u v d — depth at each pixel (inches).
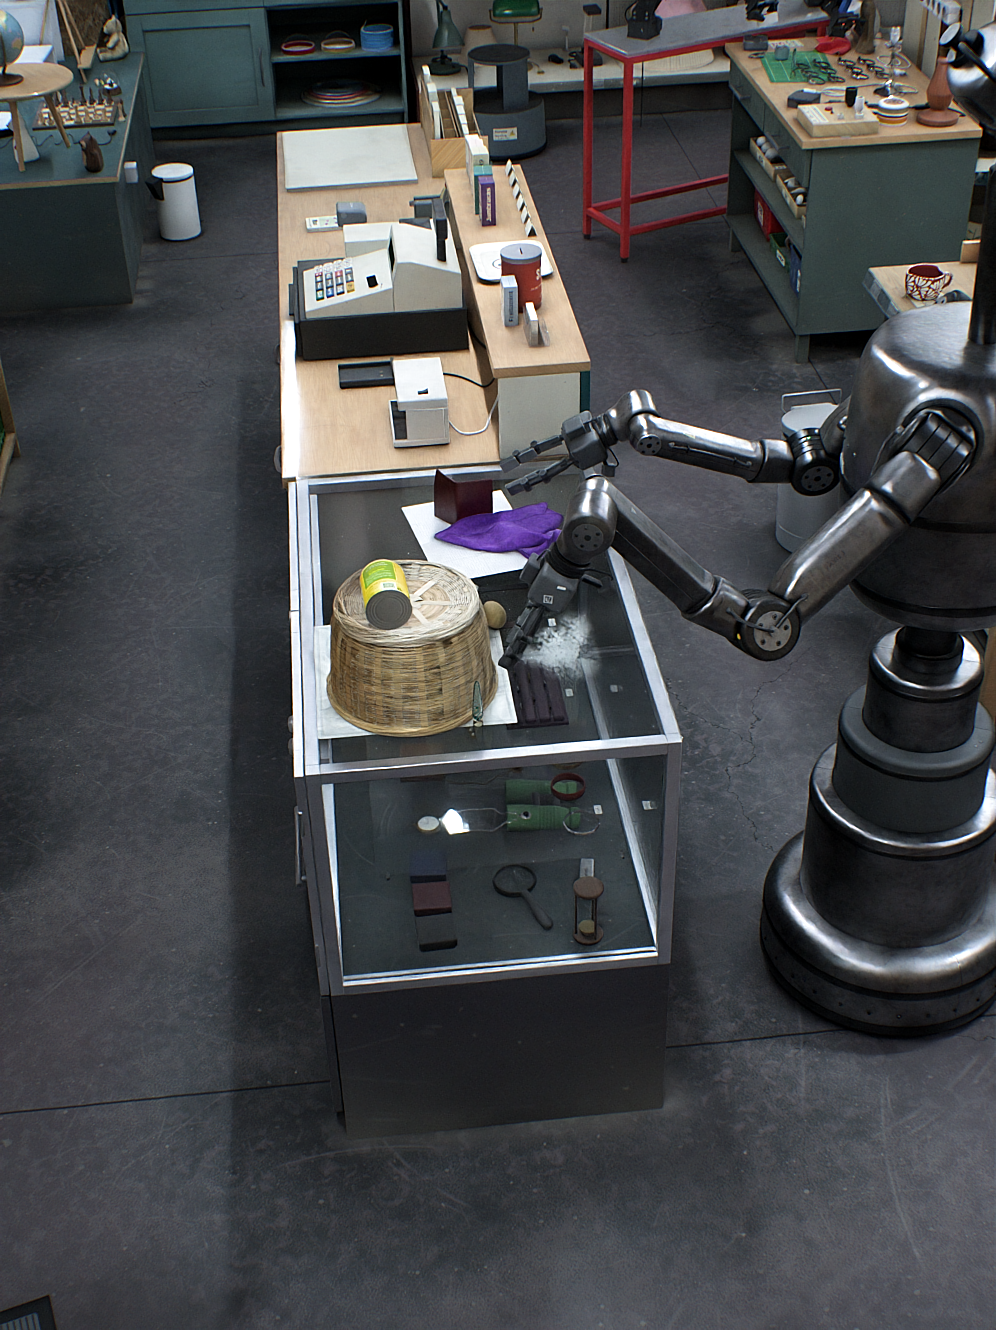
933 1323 114.03
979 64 95.71
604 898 125.11
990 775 131.64
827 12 239.46
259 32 306.60
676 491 205.77
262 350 242.13
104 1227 122.35
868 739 125.63
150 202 292.18
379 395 148.85
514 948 121.23
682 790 160.02
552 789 119.25
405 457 139.49
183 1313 116.45
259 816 158.90
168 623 185.85
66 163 250.66
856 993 131.82
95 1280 118.79
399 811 133.88
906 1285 116.44
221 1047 135.89
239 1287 117.97
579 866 128.02
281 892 150.37
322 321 152.61
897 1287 116.33
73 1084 133.26
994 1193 122.29
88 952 145.06
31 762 166.63
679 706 170.69
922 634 121.02
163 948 145.16
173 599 189.75
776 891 137.81
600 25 332.67
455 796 135.15
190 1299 117.32
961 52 98.73
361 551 142.75
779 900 136.94
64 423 225.58
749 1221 121.03
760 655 103.07
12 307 255.53
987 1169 124.00
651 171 296.78
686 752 164.65
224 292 259.48
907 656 122.18
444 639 106.46
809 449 125.84
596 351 238.36
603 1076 126.59
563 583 98.88
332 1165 126.15
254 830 157.30
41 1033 137.72
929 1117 128.00
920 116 217.09
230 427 223.13
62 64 292.38
